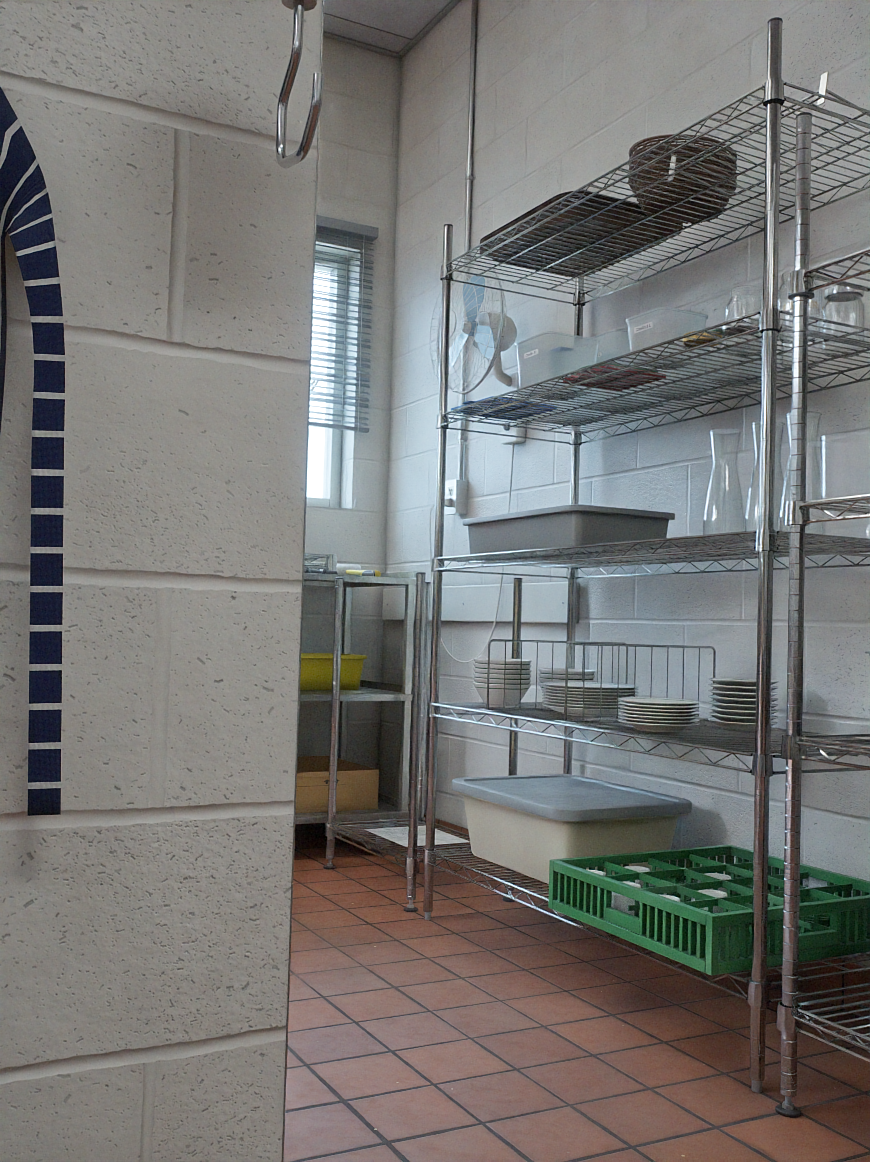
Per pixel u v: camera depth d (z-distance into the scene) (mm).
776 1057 2045
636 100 3099
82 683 936
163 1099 959
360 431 4302
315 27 1049
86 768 936
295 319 1032
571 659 3159
